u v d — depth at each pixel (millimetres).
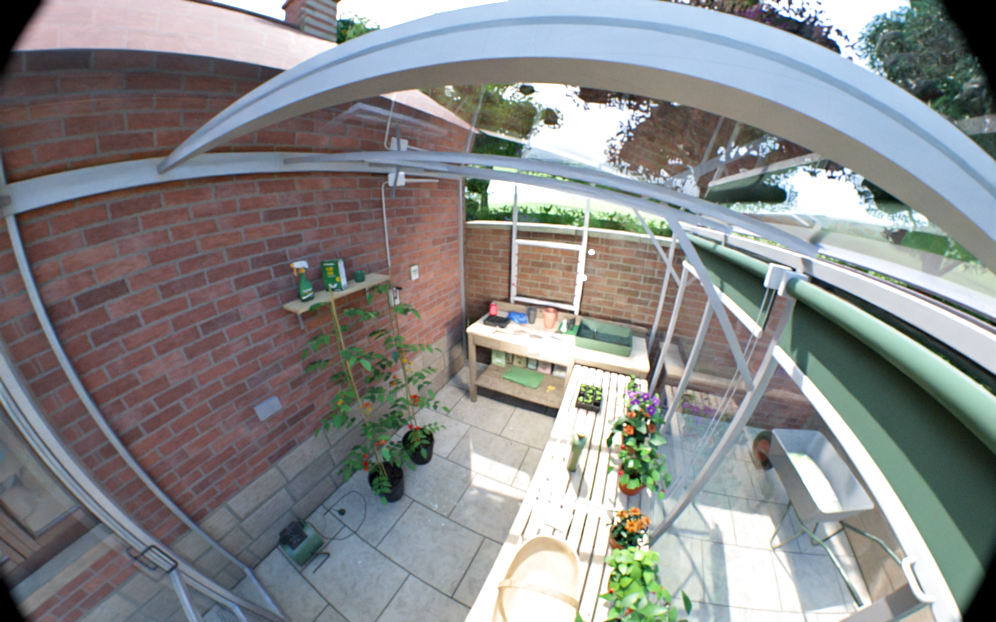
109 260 491
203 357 910
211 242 869
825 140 52
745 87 54
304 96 134
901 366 140
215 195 831
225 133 205
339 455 1795
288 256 1257
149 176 543
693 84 66
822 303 308
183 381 825
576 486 1123
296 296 1348
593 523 946
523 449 2266
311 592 1065
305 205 1272
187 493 801
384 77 112
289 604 962
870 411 192
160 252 673
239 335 1072
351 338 1785
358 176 1544
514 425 2539
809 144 61
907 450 117
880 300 205
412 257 2216
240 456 1094
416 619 1041
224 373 1013
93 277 443
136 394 625
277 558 1196
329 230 1458
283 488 1352
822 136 51
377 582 1209
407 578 1259
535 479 1171
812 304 338
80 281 399
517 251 2599
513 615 628
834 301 281
